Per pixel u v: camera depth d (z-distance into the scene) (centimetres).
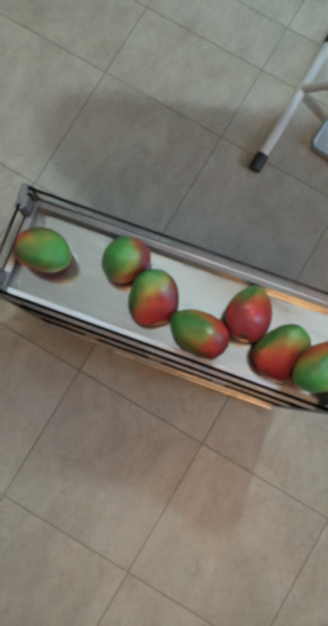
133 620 134.2
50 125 148.0
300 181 146.0
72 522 136.8
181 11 151.4
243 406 139.7
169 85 149.1
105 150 147.2
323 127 146.9
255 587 134.9
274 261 143.7
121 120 148.0
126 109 148.4
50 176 146.4
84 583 135.2
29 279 98.3
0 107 148.6
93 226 97.3
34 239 91.8
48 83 149.3
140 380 140.5
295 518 136.7
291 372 91.2
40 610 134.6
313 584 134.9
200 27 150.8
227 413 139.5
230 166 146.5
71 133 147.7
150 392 140.2
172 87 149.0
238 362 96.5
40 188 146.1
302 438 138.8
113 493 137.5
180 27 150.9
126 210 145.3
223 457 138.3
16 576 135.5
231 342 96.9
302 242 144.2
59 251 91.5
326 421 139.2
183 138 147.4
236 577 135.2
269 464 138.1
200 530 136.4
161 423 139.3
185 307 97.6
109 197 145.8
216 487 137.5
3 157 147.1
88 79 149.3
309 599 134.6
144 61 149.8
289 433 138.9
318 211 145.1
